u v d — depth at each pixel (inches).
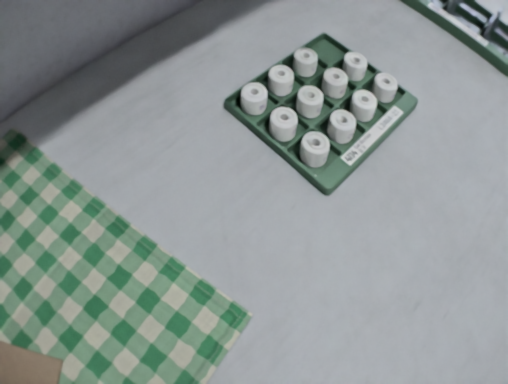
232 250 14.93
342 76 18.73
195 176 16.41
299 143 17.44
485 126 19.11
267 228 15.47
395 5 23.73
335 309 14.05
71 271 13.99
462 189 17.01
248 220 15.58
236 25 21.40
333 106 18.39
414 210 16.29
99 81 18.78
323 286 14.45
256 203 15.98
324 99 18.59
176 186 16.12
